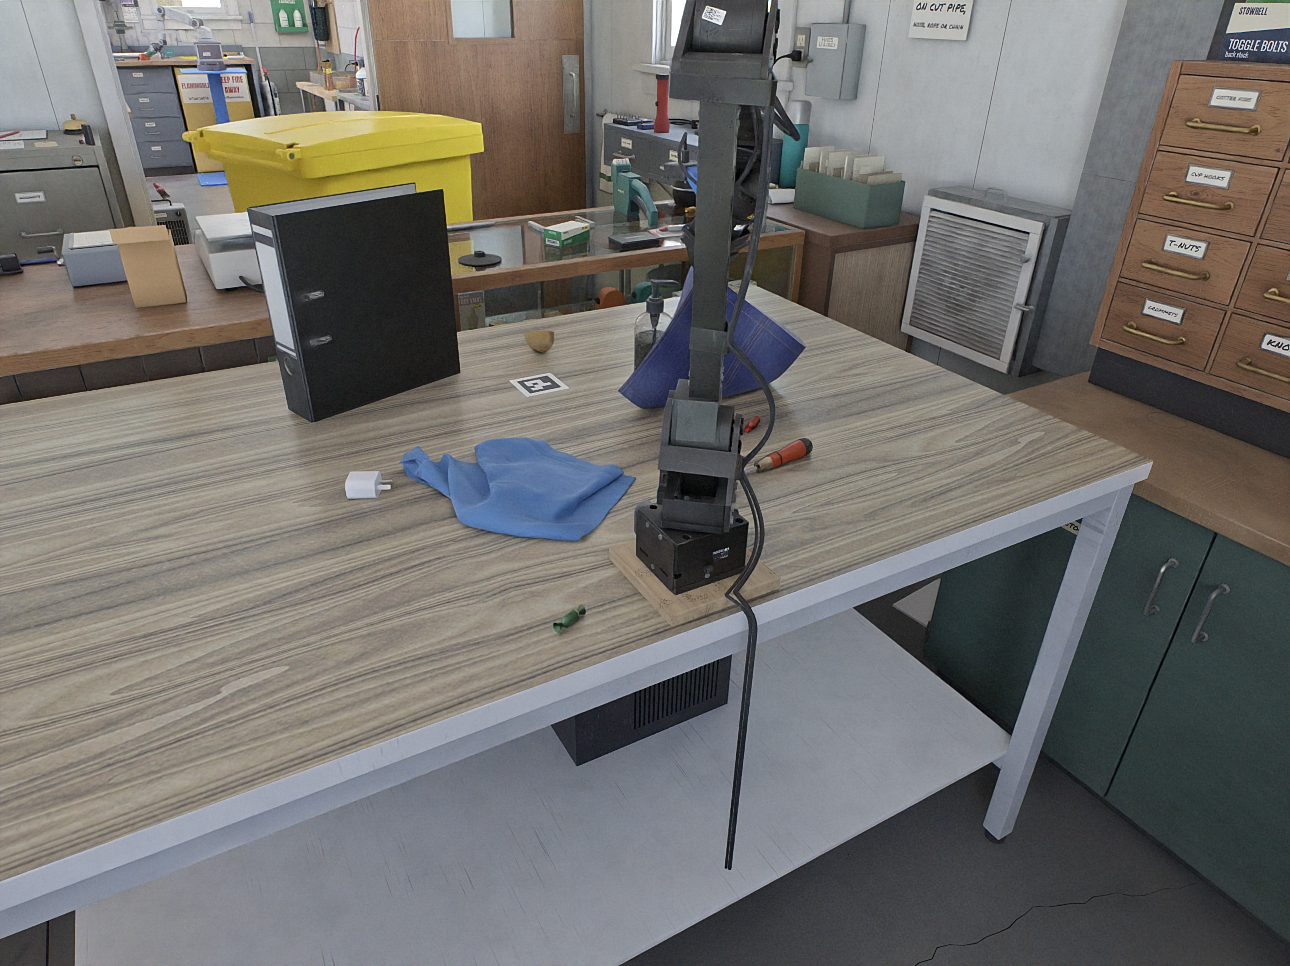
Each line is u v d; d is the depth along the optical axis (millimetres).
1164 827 1574
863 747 1585
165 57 7487
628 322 1765
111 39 7535
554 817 1438
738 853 1383
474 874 1342
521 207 3898
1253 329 1484
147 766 730
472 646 873
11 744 749
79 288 1717
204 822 701
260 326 1584
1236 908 1562
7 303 1627
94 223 2769
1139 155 1822
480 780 1504
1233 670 1393
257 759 739
